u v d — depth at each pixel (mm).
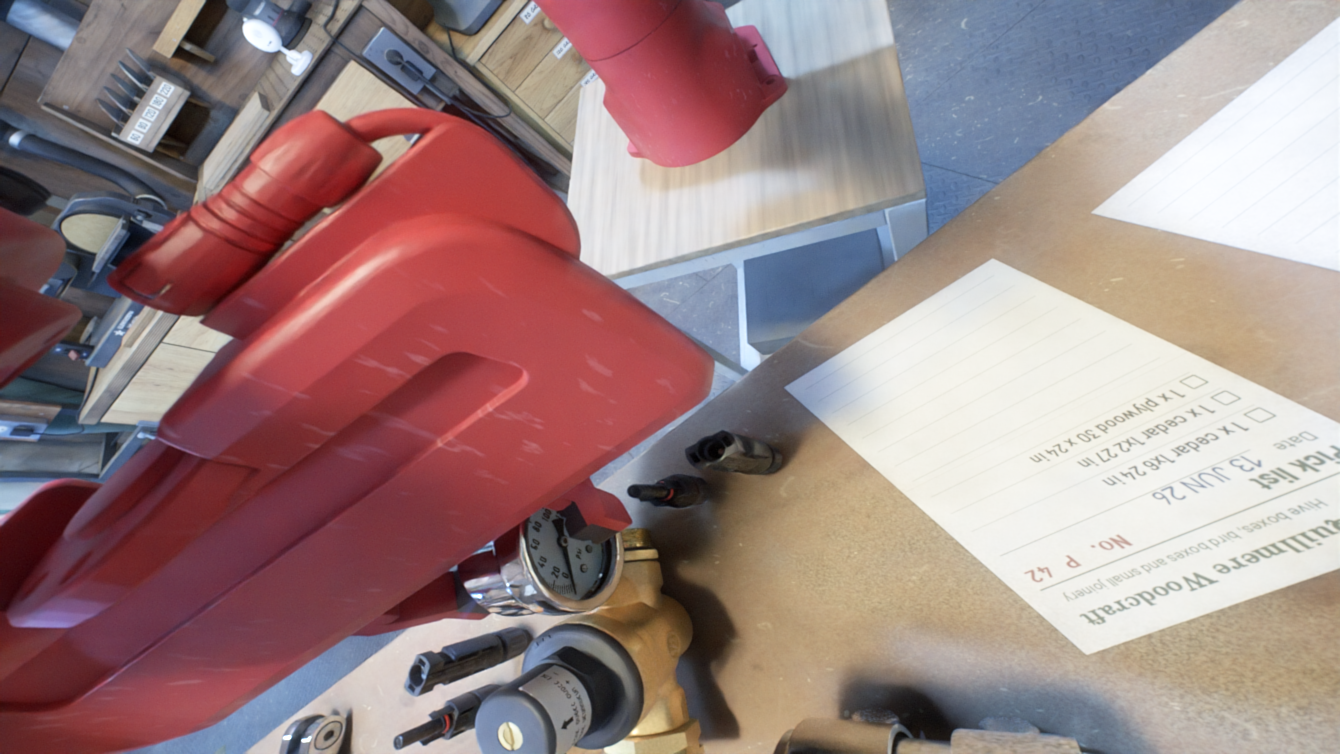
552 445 99
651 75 401
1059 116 992
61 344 1392
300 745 272
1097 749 132
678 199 491
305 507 89
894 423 184
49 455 1785
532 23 1260
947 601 159
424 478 92
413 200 69
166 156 1338
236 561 92
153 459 80
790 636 180
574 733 125
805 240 437
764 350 978
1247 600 126
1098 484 148
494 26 1222
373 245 66
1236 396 138
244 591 95
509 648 226
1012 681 145
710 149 475
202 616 96
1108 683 134
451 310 70
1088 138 180
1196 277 151
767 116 462
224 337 1457
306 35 1157
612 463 1319
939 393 179
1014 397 166
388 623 136
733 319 1258
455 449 90
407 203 69
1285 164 148
